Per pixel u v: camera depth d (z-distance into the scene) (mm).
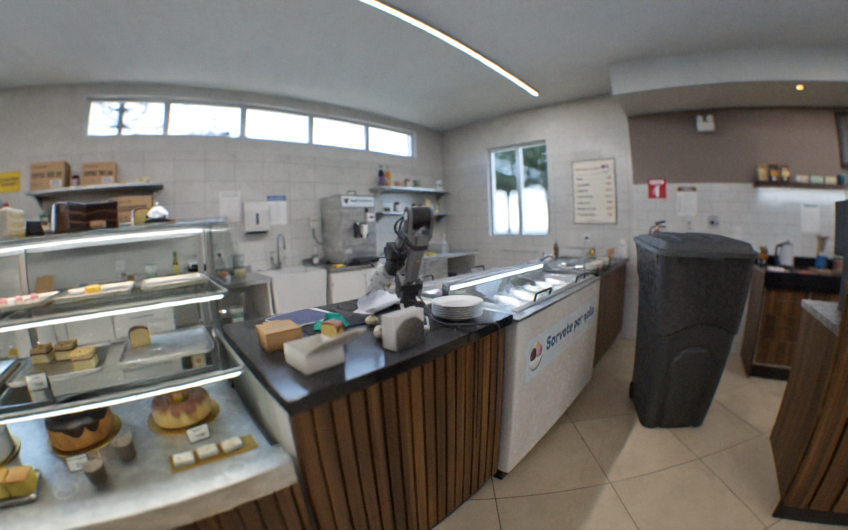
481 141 4340
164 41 1583
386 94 3309
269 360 847
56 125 1520
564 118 3449
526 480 1400
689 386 1470
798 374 884
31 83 1227
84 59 1352
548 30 1984
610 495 1182
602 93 3046
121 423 678
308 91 3022
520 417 1370
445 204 4944
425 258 3828
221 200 2744
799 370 882
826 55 958
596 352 2434
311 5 1641
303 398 656
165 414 704
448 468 1096
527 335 1334
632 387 2024
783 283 1607
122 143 2003
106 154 1912
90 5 922
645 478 1226
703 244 1311
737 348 2307
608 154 3151
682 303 1392
